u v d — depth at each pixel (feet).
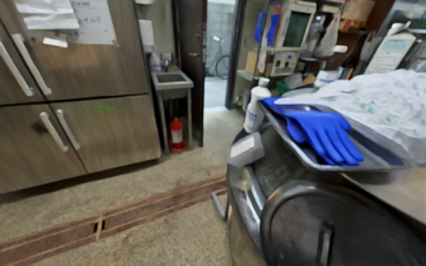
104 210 3.804
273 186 1.656
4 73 2.632
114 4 2.721
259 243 1.463
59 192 4.140
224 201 4.175
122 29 2.938
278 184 1.618
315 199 1.131
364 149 1.251
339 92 1.449
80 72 3.025
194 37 4.480
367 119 1.107
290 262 1.164
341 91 1.452
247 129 2.788
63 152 3.677
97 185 4.381
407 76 1.461
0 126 2.974
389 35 2.083
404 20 7.262
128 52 3.161
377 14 9.944
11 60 2.511
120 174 4.747
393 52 2.102
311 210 1.134
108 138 3.929
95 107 3.447
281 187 1.322
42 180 3.826
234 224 2.691
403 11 7.669
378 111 1.212
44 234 3.330
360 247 0.930
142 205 3.964
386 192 0.917
